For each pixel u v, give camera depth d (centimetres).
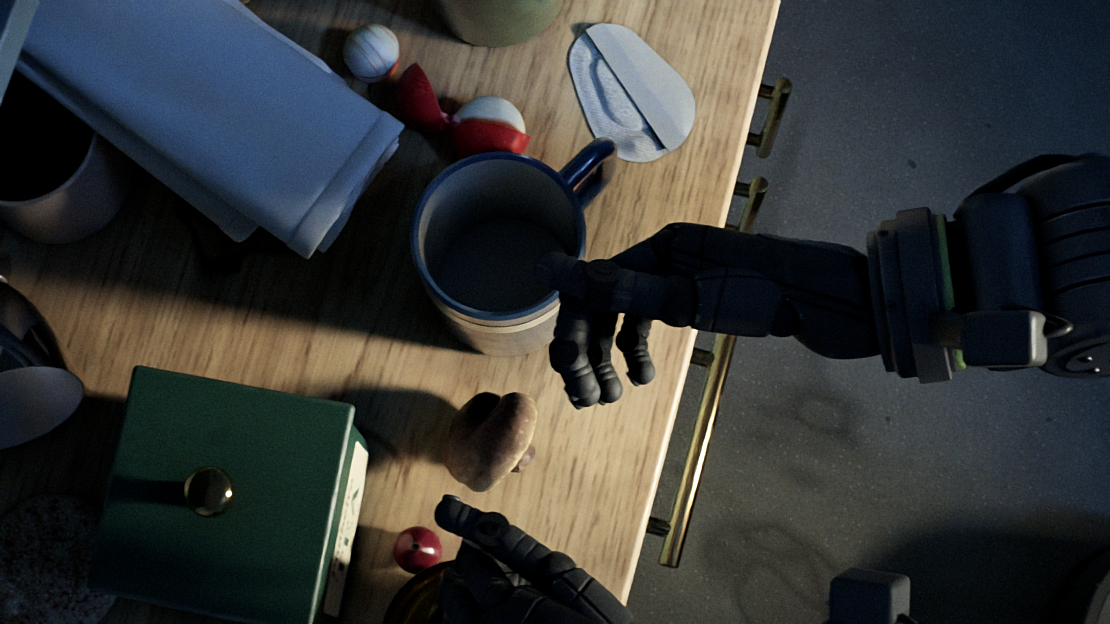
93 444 86.2
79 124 90.2
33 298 88.0
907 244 61.2
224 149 78.0
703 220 88.7
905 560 173.8
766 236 63.5
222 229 82.8
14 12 55.3
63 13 77.7
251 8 91.7
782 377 178.3
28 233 86.0
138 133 77.8
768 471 176.1
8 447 85.5
